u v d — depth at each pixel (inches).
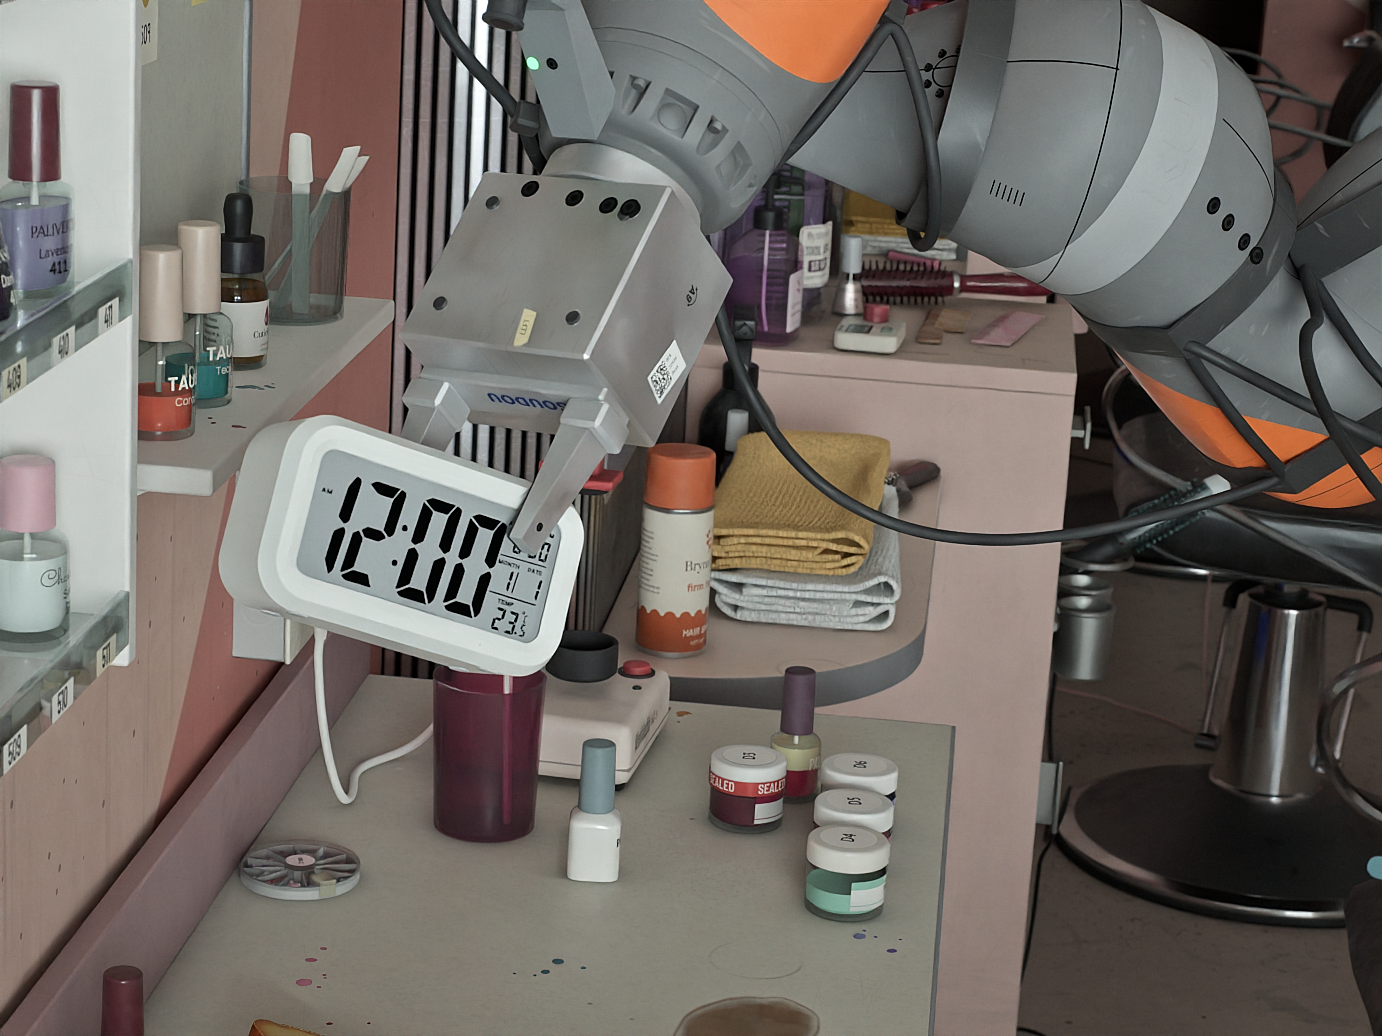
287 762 73.73
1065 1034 144.21
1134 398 266.40
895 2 52.35
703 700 91.25
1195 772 170.08
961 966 121.61
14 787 55.22
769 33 49.11
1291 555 154.89
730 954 66.25
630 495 100.41
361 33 79.83
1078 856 165.24
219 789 66.98
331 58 76.49
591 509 91.65
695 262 48.39
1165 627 209.63
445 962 64.97
